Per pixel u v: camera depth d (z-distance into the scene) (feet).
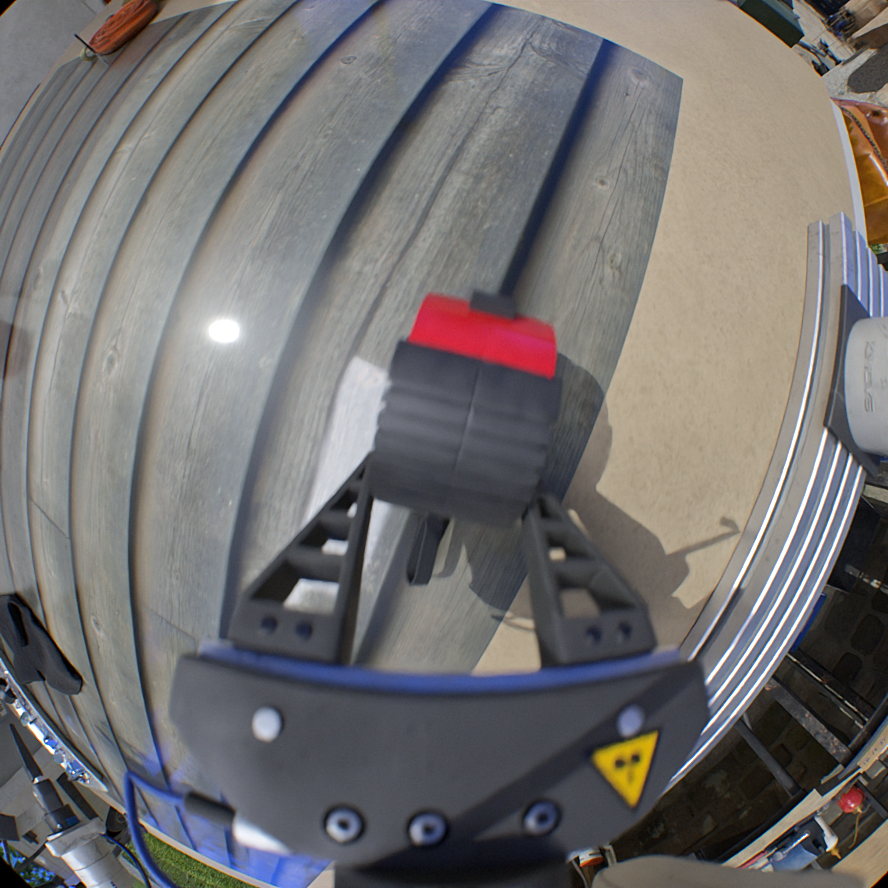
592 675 0.228
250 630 0.220
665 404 0.562
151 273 0.518
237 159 0.496
